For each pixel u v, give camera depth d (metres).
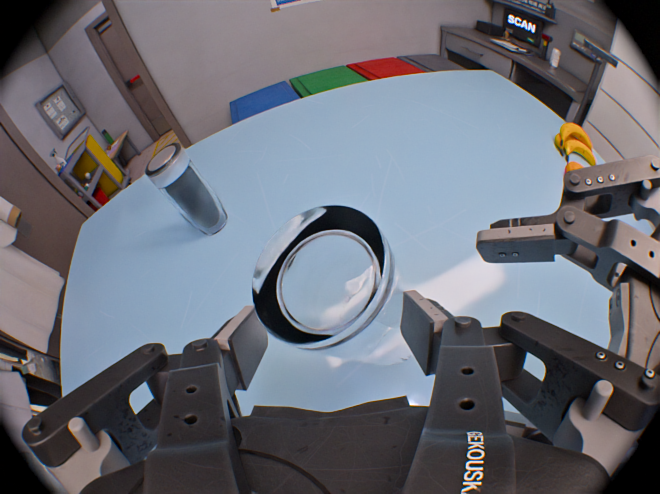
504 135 0.445
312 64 1.128
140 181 0.599
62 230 0.911
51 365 0.972
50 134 1.096
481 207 0.359
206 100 1.081
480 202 0.364
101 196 1.628
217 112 1.173
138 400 0.276
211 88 1.035
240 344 0.076
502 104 0.520
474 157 0.418
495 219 0.343
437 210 0.370
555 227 0.065
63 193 0.970
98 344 0.340
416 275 0.324
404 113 0.522
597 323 0.206
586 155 0.357
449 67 0.992
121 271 0.426
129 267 0.426
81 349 0.337
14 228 0.360
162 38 0.666
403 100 0.556
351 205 0.401
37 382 0.488
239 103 1.034
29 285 0.428
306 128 0.540
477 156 0.419
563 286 0.259
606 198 0.052
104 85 1.587
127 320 0.360
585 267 0.058
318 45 1.032
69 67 1.038
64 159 1.310
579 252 0.061
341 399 0.260
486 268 0.308
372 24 0.974
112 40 1.217
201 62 0.884
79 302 0.409
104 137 2.124
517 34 0.804
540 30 0.611
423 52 1.191
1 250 0.280
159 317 0.353
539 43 0.698
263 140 0.546
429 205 0.377
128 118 2.152
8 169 0.398
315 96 0.628
